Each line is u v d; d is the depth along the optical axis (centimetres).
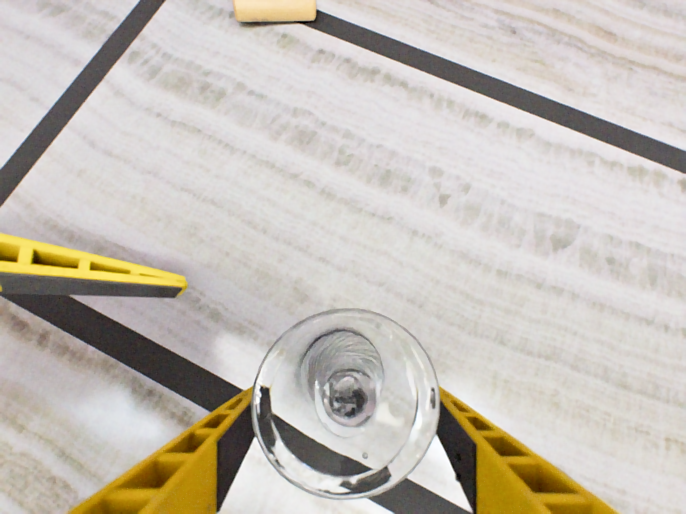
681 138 30.8
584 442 24.4
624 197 29.3
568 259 27.9
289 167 29.9
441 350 26.0
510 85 32.2
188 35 33.5
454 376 25.5
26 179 29.5
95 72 32.3
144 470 8.3
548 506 7.0
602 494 23.6
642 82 32.4
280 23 33.9
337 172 29.8
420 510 23.3
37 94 31.7
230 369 25.6
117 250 27.9
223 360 25.7
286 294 27.0
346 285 27.2
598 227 28.6
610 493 23.6
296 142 30.5
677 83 32.3
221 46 33.2
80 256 12.4
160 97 31.6
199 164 29.9
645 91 32.1
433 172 29.8
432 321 26.6
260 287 27.2
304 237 28.2
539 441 24.4
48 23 33.8
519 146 30.5
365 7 34.5
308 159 30.1
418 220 28.7
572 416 24.9
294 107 31.4
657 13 34.5
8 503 23.3
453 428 11.6
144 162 29.9
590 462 24.1
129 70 32.4
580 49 33.3
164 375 25.4
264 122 31.0
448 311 26.8
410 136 30.7
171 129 30.8
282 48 33.1
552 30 33.9
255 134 30.7
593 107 31.6
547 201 29.2
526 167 30.0
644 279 27.5
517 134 30.8
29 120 30.9
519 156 30.3
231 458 10.8
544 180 29.7
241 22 33.9
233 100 31.6
